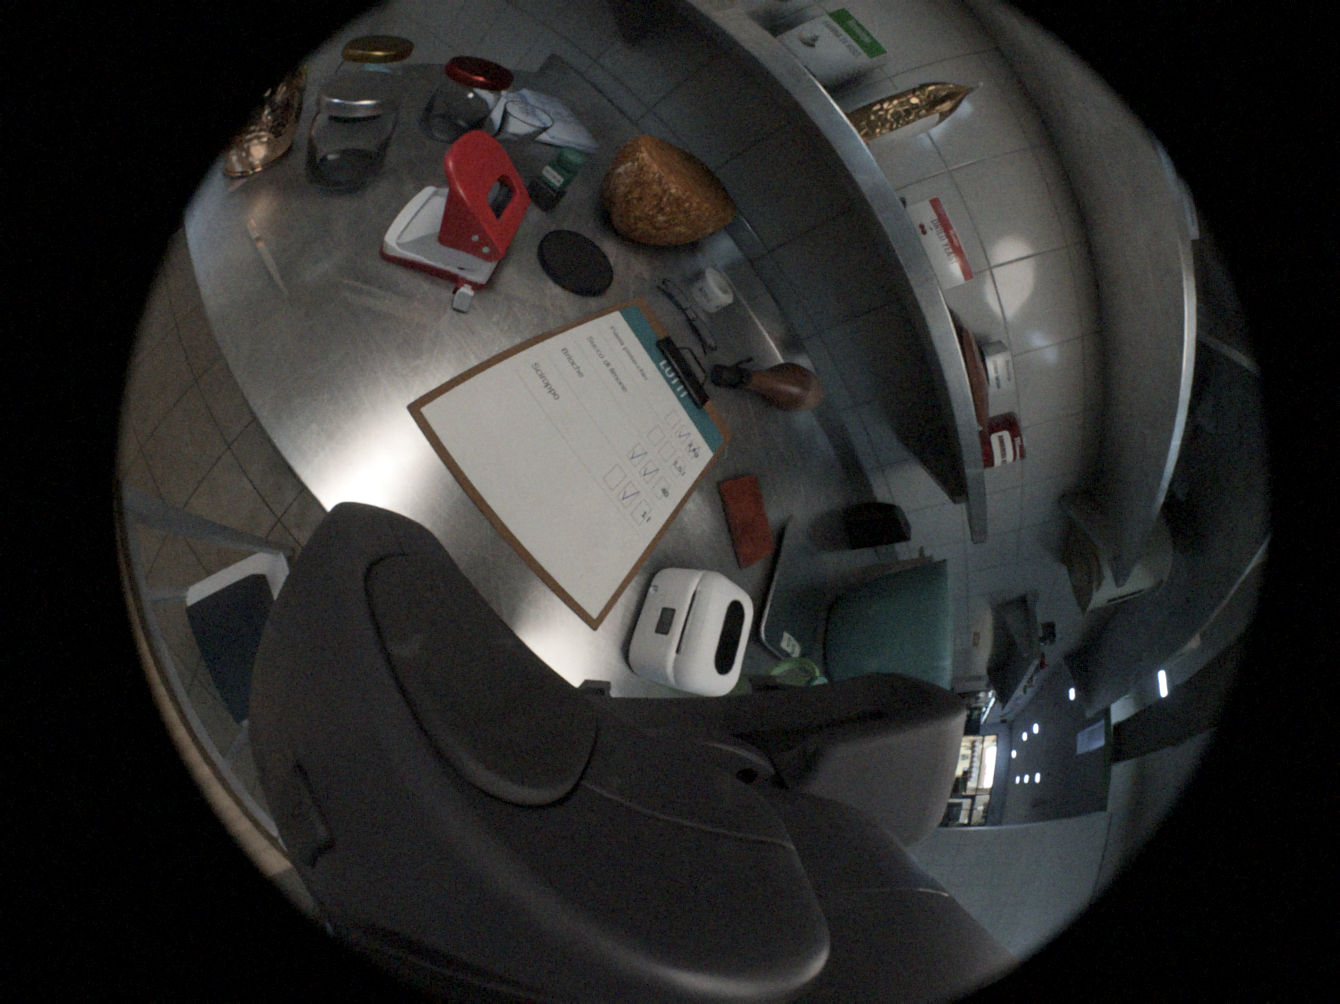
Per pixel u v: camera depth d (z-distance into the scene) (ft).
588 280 1.061
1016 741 16.213
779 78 0.556
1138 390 0.793
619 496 1.005
